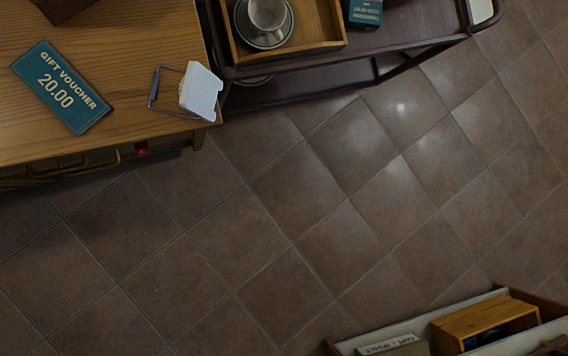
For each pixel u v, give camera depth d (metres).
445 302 1.891
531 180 1.995
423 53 1.320
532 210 1.996
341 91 1.635
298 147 1.748
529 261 1.989
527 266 1.987
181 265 1.642
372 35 1.082
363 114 1.812
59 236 1.548
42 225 1.536
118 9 0.731
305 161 1.754
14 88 0.695
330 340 1.772
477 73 1.936
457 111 1.912
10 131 0.693
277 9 0.987
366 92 1.816
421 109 1.872
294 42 1.027
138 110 0.737
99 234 1.578
